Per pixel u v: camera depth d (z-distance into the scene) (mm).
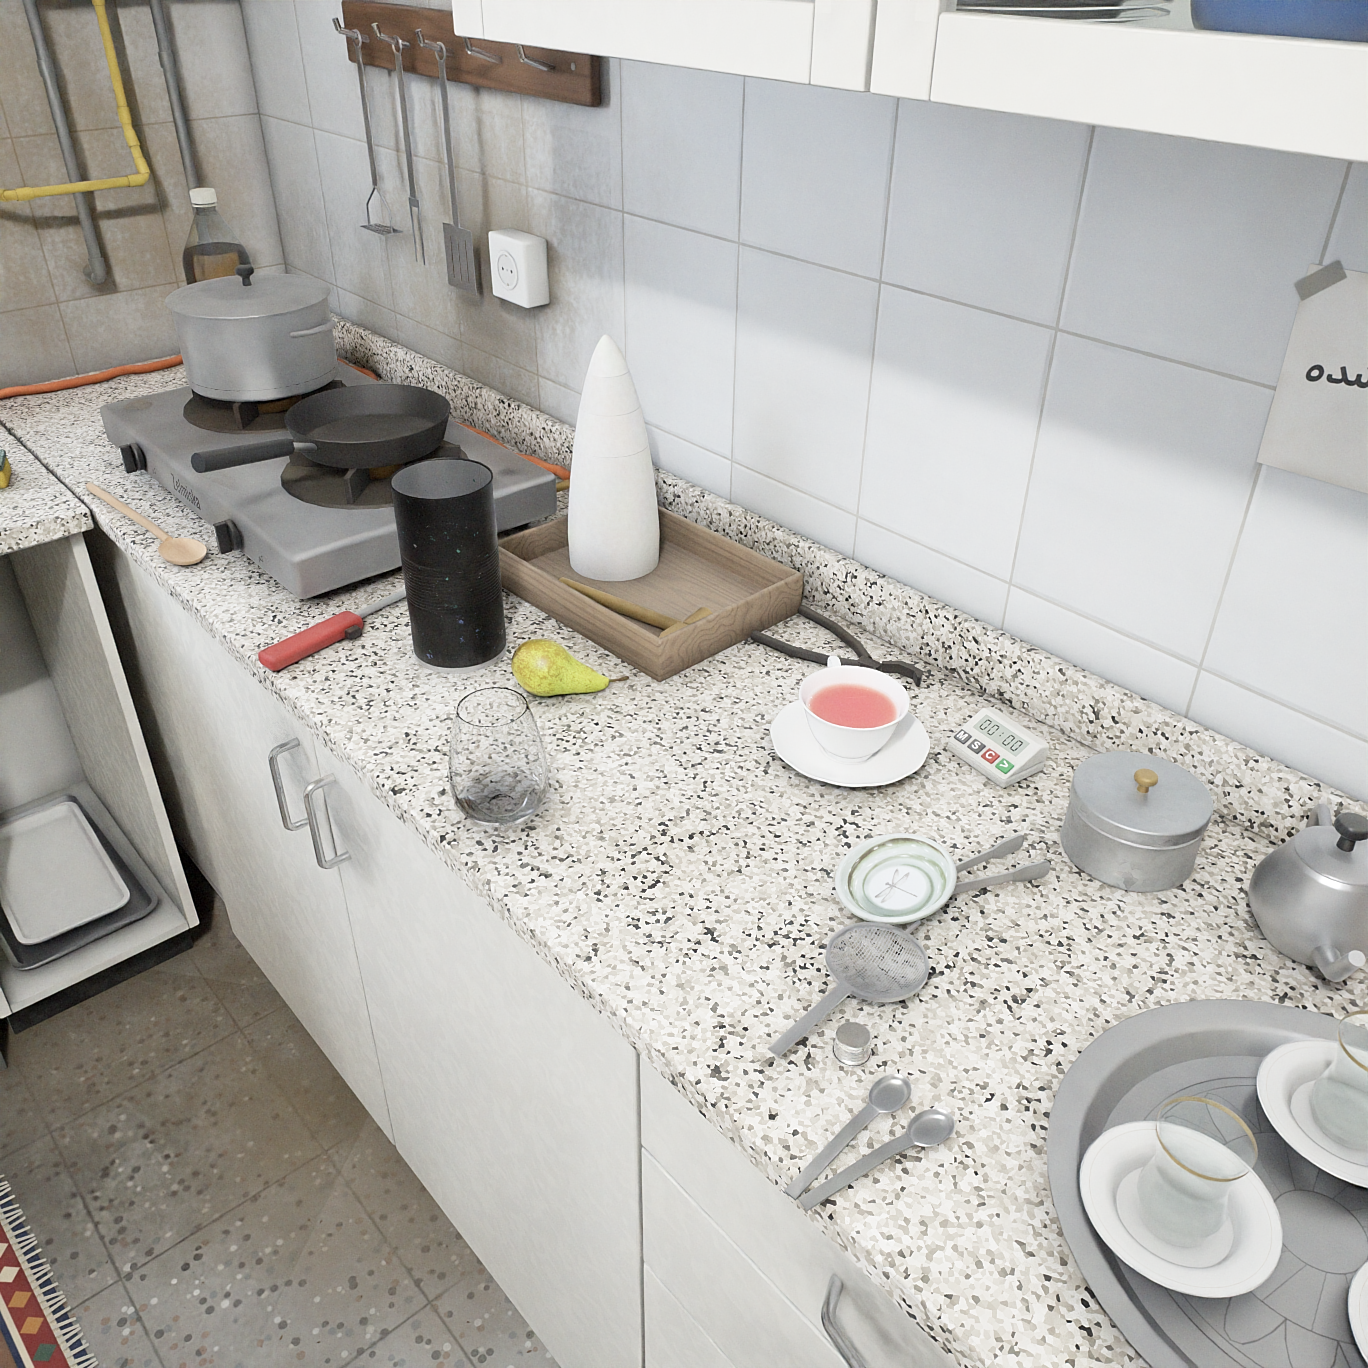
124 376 2006
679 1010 865
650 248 1386
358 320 2025
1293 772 992
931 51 661
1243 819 1034
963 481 1158
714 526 1453
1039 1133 780
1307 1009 869
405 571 1199
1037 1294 690
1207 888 975
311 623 1325
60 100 1777
